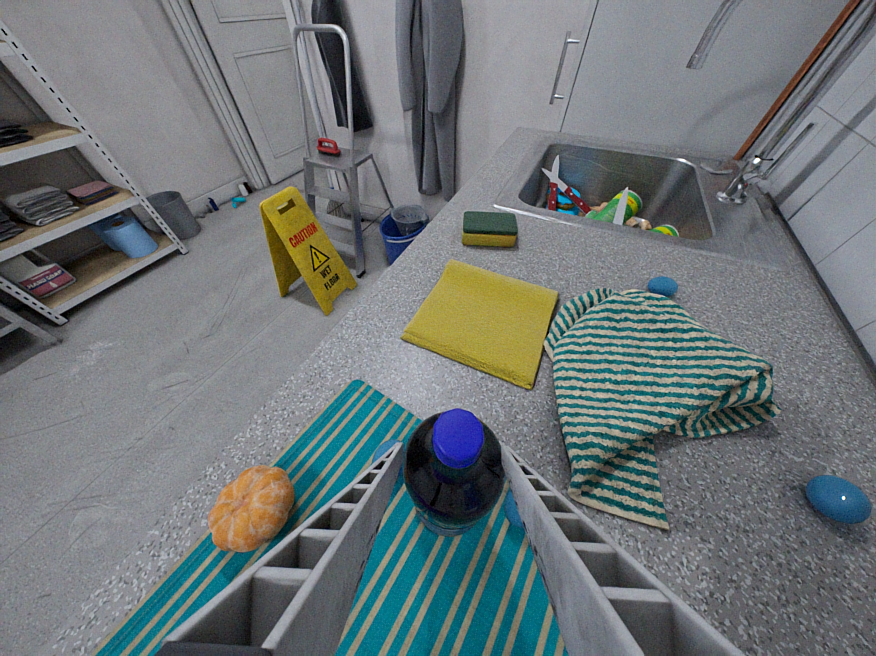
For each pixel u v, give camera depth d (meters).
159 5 1.791
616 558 0.068
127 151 1.873
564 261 0.475
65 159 1.658
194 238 2.134
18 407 1.267
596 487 0.256
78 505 1.022
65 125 1.502
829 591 0.213
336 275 1.625
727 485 0.259
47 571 0.905
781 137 0.511
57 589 0.878
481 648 0.194
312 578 0.058
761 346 0.360
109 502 1.027
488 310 0.396
